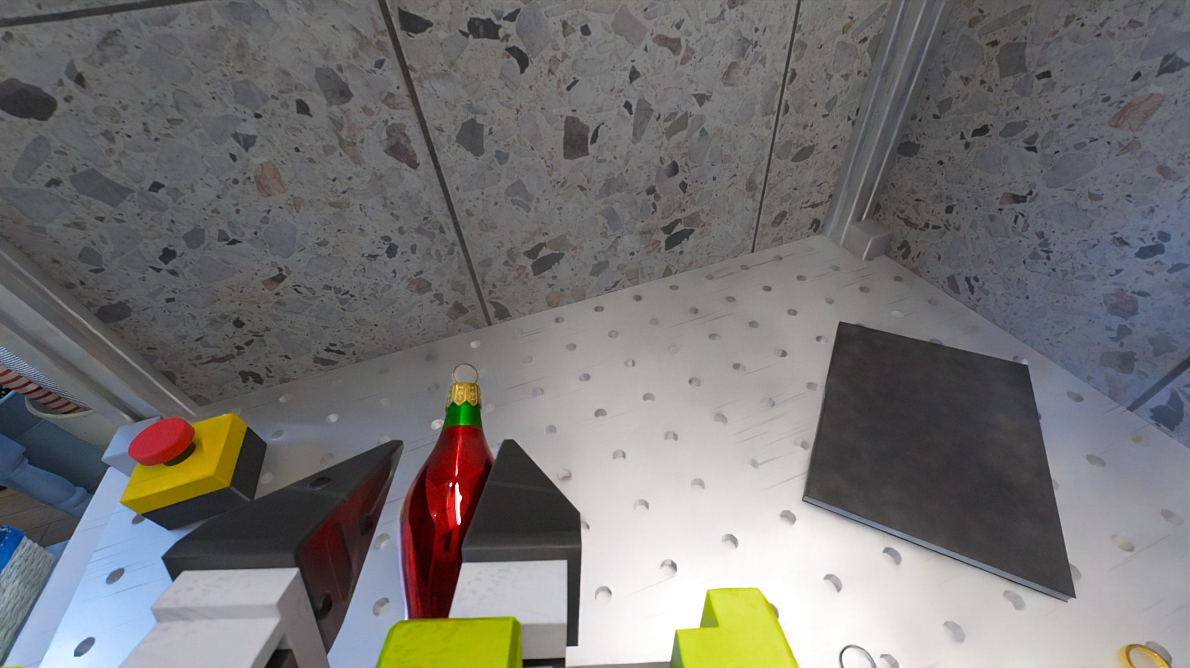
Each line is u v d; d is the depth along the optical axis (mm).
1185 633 281
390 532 366
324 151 372
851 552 330
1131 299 376
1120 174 361
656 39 403
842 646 289
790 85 477
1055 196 405
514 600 88
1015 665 276
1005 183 439
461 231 457
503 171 433
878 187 566
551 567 95
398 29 338
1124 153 355
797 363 467
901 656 283
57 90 298
